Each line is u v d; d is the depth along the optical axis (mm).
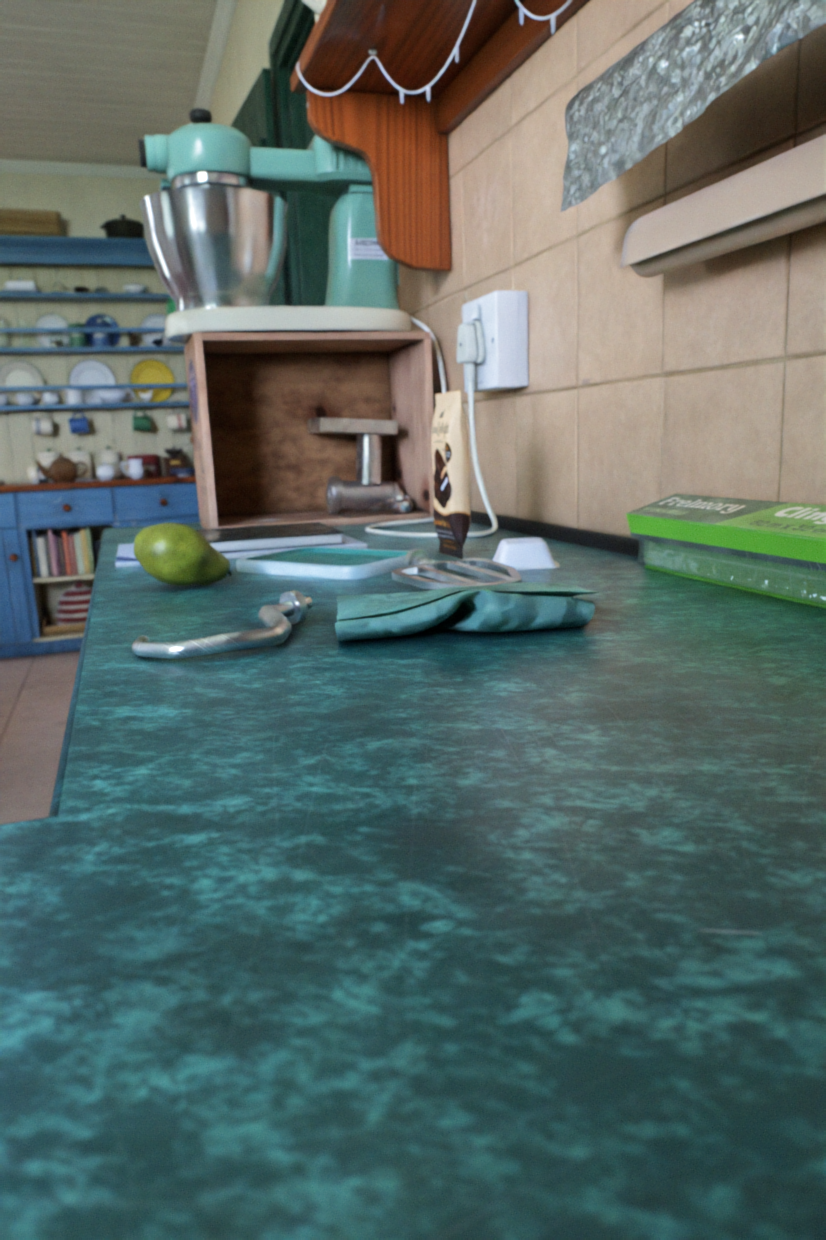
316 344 1404
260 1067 190
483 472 1336
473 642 573
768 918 240
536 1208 153
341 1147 168
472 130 1247
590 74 945
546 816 309
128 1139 172
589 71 946
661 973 217
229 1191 159
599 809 313
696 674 478
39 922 253
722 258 775
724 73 585
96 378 4865
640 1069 185
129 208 4782
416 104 1305
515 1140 168
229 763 373
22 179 4604
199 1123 175
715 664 497
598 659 518
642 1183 157
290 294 2585
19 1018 210
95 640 627
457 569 834
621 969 220
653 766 351
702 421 825
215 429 1501
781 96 691
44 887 273
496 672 499
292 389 1528
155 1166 165
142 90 3720
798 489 716
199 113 1306
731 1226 148
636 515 814
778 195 605
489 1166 162
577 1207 153
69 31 3169
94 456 4945
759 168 632
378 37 1110
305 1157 166
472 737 393
